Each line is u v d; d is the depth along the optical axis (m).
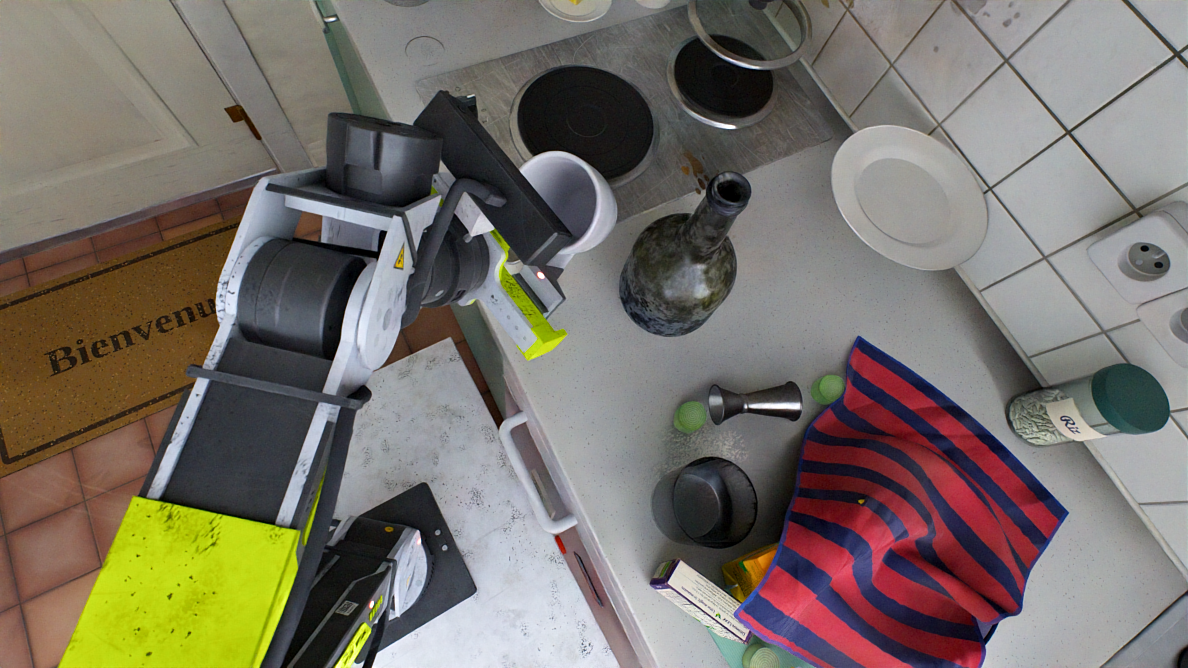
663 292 0.552
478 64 0.743
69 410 1.350
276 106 1.404
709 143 0.751
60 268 1.466
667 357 0.643
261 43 1.259
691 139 0.749
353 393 0.258
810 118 0.790
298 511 0.239
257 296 0.256
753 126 0.771
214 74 1.273
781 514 0.600
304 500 0.241
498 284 0.407
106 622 0.219
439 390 0.720
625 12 0.817
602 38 0.788
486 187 0.322
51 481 1.300
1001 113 0.619
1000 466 0.652
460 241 0.372
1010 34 0.581
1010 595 0.568
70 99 1.170
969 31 0.615
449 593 0.630
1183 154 0.499
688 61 0.780
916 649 0.539
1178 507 0.619
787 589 0.465
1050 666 0.584
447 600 0.627
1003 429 0.670
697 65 0.779
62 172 1.306
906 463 0.592
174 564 0.227
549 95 0.727
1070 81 0.551
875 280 0.717
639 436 0.607
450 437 0.702
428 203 0.311
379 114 1.059
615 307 0.655
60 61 1.099
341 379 0.257
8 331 1.391
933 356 0.691
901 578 0.584
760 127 0.772
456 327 1.557
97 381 1.380
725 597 0.492
